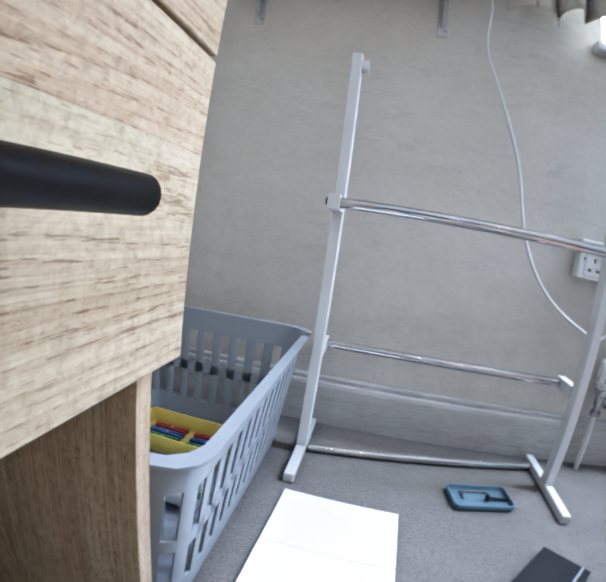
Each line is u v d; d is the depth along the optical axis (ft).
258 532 1.904
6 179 0.189
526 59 2.510
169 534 1.767
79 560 0.918
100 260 0.505
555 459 2.345
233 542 1.805
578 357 2.751
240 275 3.274
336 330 3.165
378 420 3.143
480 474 2.637
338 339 3.171
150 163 0.573
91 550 0.896
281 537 1.858
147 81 0.513
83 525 0.885
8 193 0.196
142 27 0.465
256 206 3.164
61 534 0.915
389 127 2.848
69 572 0.941
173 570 1.275
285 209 3.116
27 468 0.902
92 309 0.505
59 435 0.851
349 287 3.094
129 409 0.788
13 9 0.273
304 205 3.079
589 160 2.520
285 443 2.862
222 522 1.782
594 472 2.651
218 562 1.656
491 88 2.620
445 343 2.988
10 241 0.353
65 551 0.926
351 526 1.999
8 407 0.377
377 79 2.807
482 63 2.602
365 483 2.456
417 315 3.008
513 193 2.710
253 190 3.150
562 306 2.735
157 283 0.664
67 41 0.352
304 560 1.707
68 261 0.445
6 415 0.375
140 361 0.649
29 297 0.392
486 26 2.537
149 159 0.568
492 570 1.686
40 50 0.323
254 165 3.119
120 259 0.549
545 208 2.666
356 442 2.995
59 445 0.856
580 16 2.318
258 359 3.344
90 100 0.416
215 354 2.943
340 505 2.180
